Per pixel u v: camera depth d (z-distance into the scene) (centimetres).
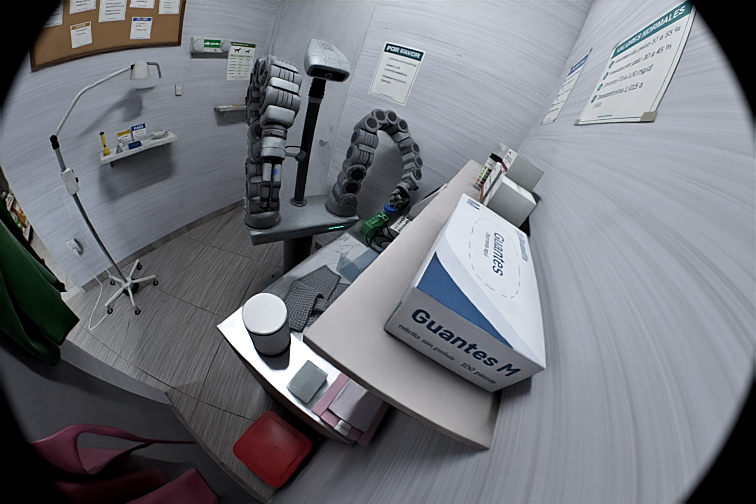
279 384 45.7
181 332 107.3
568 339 12.8
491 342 13.2
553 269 20.6
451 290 14.8
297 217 99.2
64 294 65.7
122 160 81.0
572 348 11.8
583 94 29.1
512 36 60.6
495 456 11.0
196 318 118.8
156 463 27.7
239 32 95.8
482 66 76.1
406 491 15.1
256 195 77.5
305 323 58.8
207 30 76.8
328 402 35.8
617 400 5.8
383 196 142.7
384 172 133.5
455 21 68.3
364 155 92.4
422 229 32.3
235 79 122.6
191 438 62.7
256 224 83.3
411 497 13.7
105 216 84.1
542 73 63.6
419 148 114.8
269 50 120.7
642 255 8.7
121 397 36.9
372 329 17.9
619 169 14.0
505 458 10.0
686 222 5.2
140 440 17.4
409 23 78.0
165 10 44.7
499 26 60.6
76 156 48.7
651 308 6.5
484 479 9.8
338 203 104.1
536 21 50.4
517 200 30.4
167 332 102.2
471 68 79.1
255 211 81.1
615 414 5.4
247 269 163.5
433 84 92.4
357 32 93.0
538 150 51.5
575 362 10.7
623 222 11.8
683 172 5.6
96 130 54.4
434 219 36.0
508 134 87.5
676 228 6.0
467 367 15.7
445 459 15.4
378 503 16.1
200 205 165.7
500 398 15.8
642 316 7.0
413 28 79.0
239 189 199.9
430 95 96.3
